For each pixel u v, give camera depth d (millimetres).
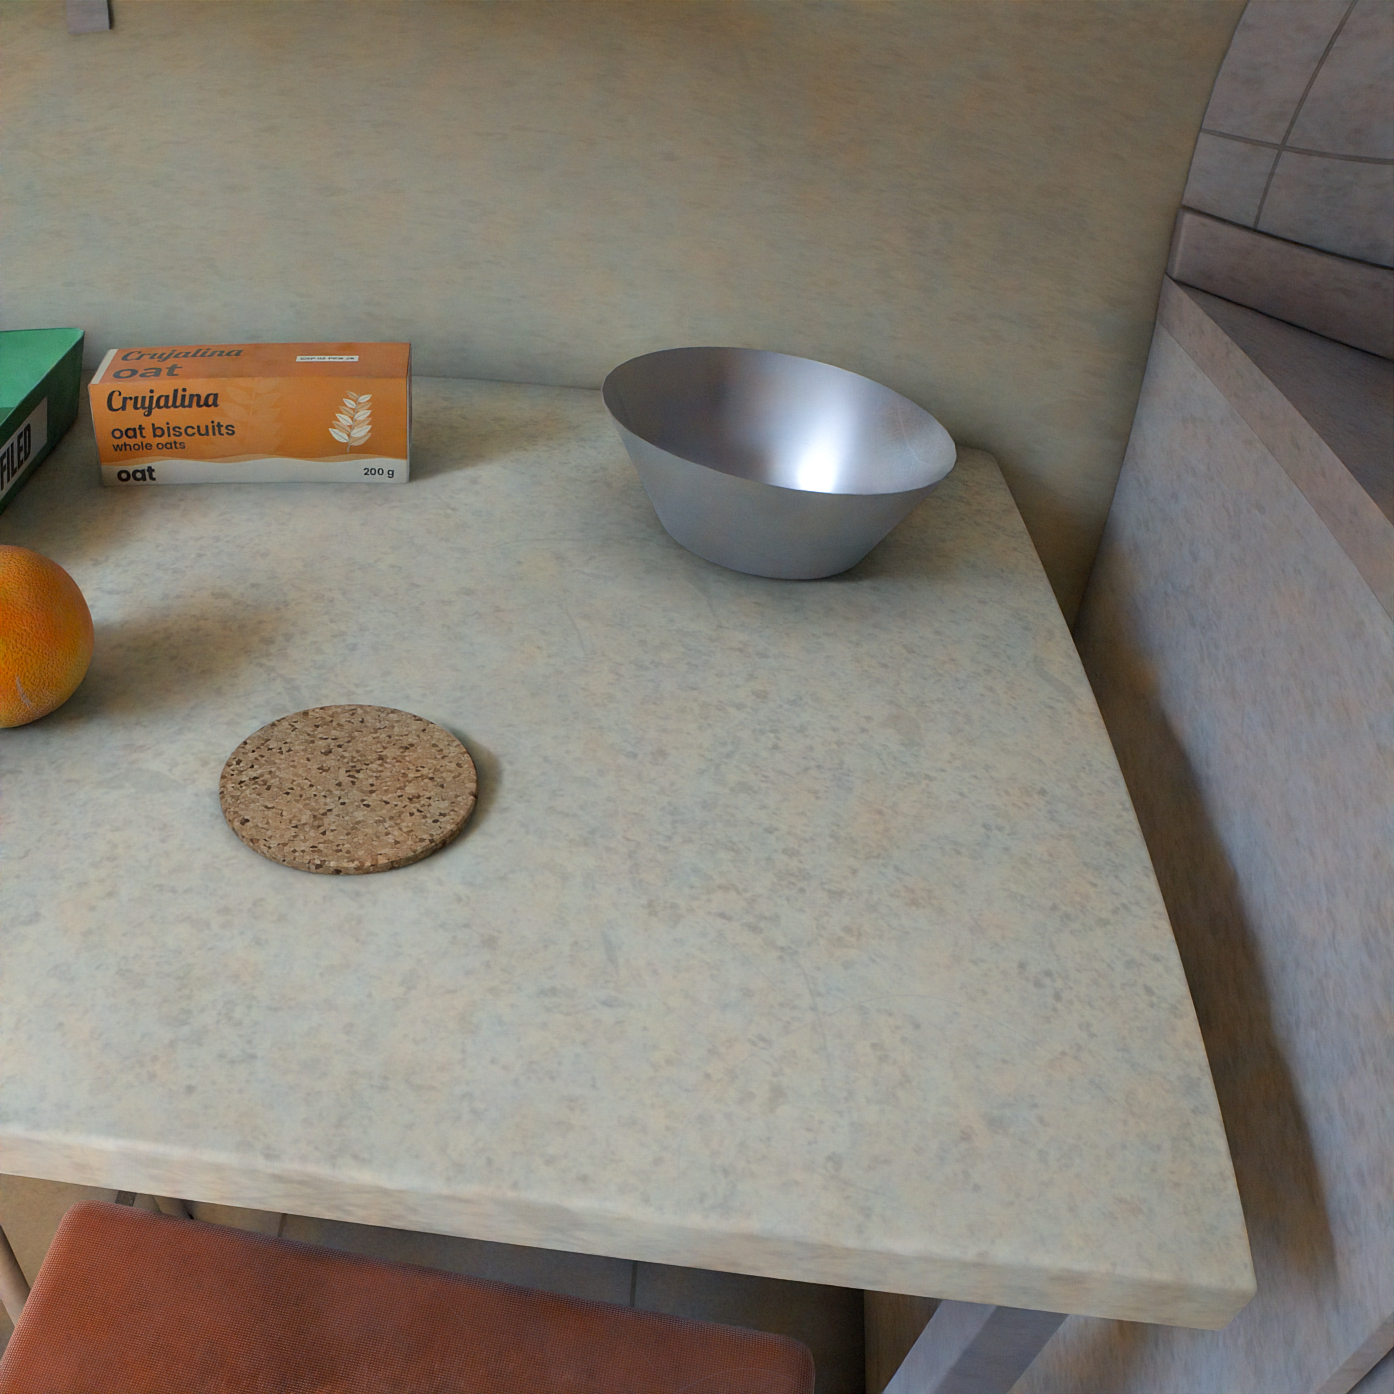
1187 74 482
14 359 730
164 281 742
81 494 685
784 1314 1214
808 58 547
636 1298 1230
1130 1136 415
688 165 625
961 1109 424
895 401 615
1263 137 492
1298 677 497
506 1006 455
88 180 688
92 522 664
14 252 734
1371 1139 432
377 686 565
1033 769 529
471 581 615
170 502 673
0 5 584
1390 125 475
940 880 488
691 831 505
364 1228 1285
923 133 566
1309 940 494
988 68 516
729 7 532
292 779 520
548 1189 411
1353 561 430
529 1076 437
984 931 472
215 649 586
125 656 586
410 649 581
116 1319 710
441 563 625
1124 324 622
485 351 751
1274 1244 505
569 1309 705
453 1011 454
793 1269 413
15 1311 933
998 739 541
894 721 547
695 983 459
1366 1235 429
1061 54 495
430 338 750
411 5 569
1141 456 666
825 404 642
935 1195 405
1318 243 524
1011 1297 404
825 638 585
